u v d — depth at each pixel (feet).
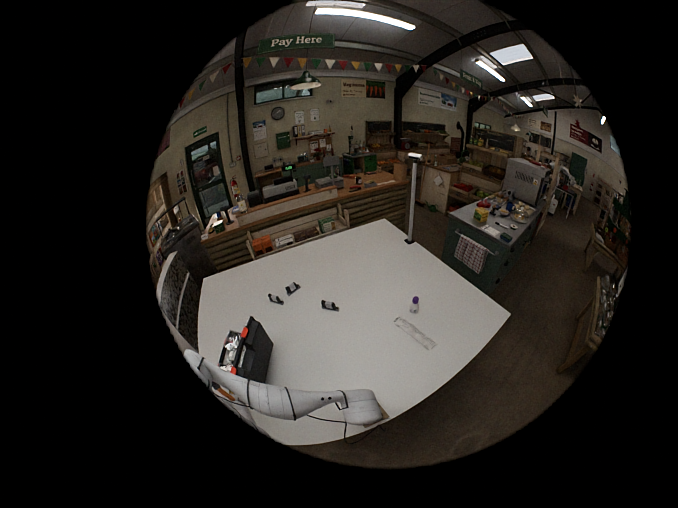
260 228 5.115
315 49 7.585
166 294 1.529
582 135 15.546
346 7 4.229
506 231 4.722
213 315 2.272
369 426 1.303
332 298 3.152
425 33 7.594
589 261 5.845
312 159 13.307
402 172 7.635
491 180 9.158
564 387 1.794
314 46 4.511
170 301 1.620
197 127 6.458
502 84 15.249
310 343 2.340
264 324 2.472
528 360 3.592
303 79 4.822
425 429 2.443
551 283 6.182
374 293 3.296
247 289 3.066
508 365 3.683
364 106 13.890
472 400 3.004
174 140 5.081
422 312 2.931
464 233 5.406
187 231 4.327
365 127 14.907
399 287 3.426
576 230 10.123
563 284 5.952
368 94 13.495
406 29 7.133
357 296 3.223
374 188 7.045
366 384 1.867
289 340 2.318
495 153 8.533
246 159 9.879
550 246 8.578
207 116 6.693
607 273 5.392
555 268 6.958
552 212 11.755
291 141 11.916
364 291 3.330
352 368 2.066
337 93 12.072
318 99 11.508
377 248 4.454
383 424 2.645
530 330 4.538
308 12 3.724
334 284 3.447
